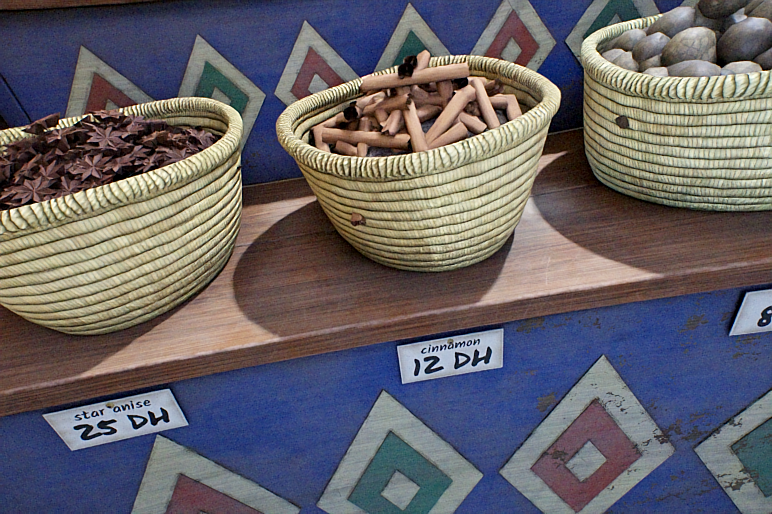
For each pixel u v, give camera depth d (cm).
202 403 37.0
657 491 50.4
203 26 46.8
